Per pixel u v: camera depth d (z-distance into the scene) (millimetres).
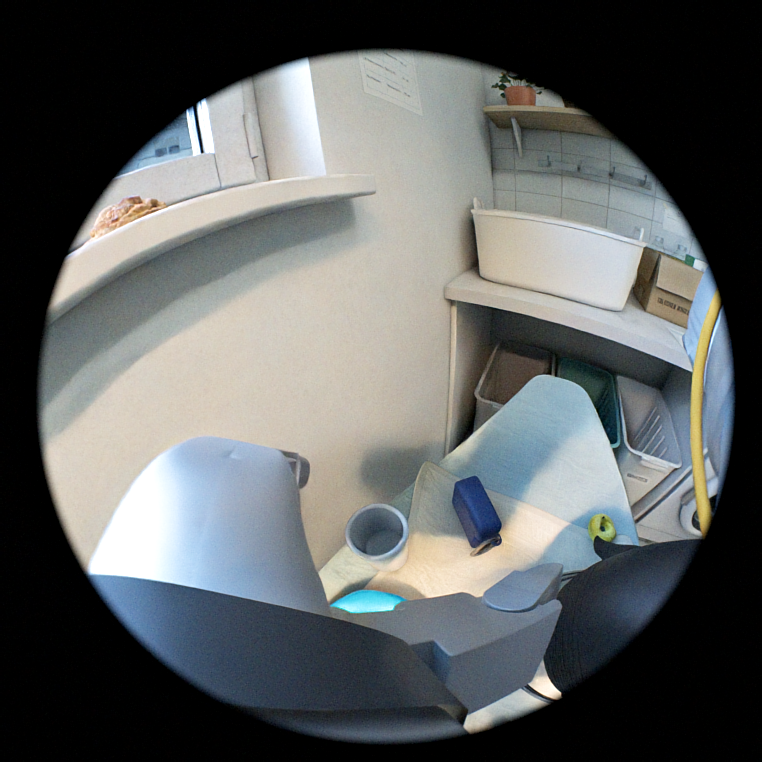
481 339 1116
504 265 614
